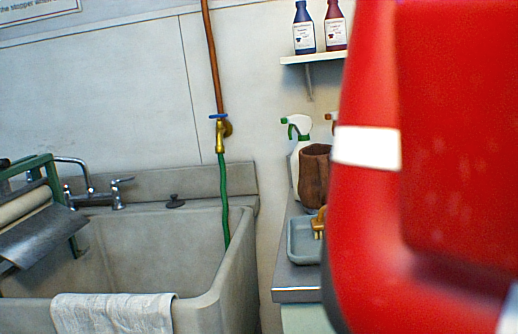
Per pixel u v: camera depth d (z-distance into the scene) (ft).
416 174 0.752
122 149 4.540
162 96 4.300
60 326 2.630
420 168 0.741
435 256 0.772
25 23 4.284
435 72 0.668
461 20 0.612
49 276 3.533
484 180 0.648
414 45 0.688
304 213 3.544
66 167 4.712
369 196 1.027
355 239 1.031
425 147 0.721
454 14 0.619
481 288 0.793
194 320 2.509
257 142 4.295
